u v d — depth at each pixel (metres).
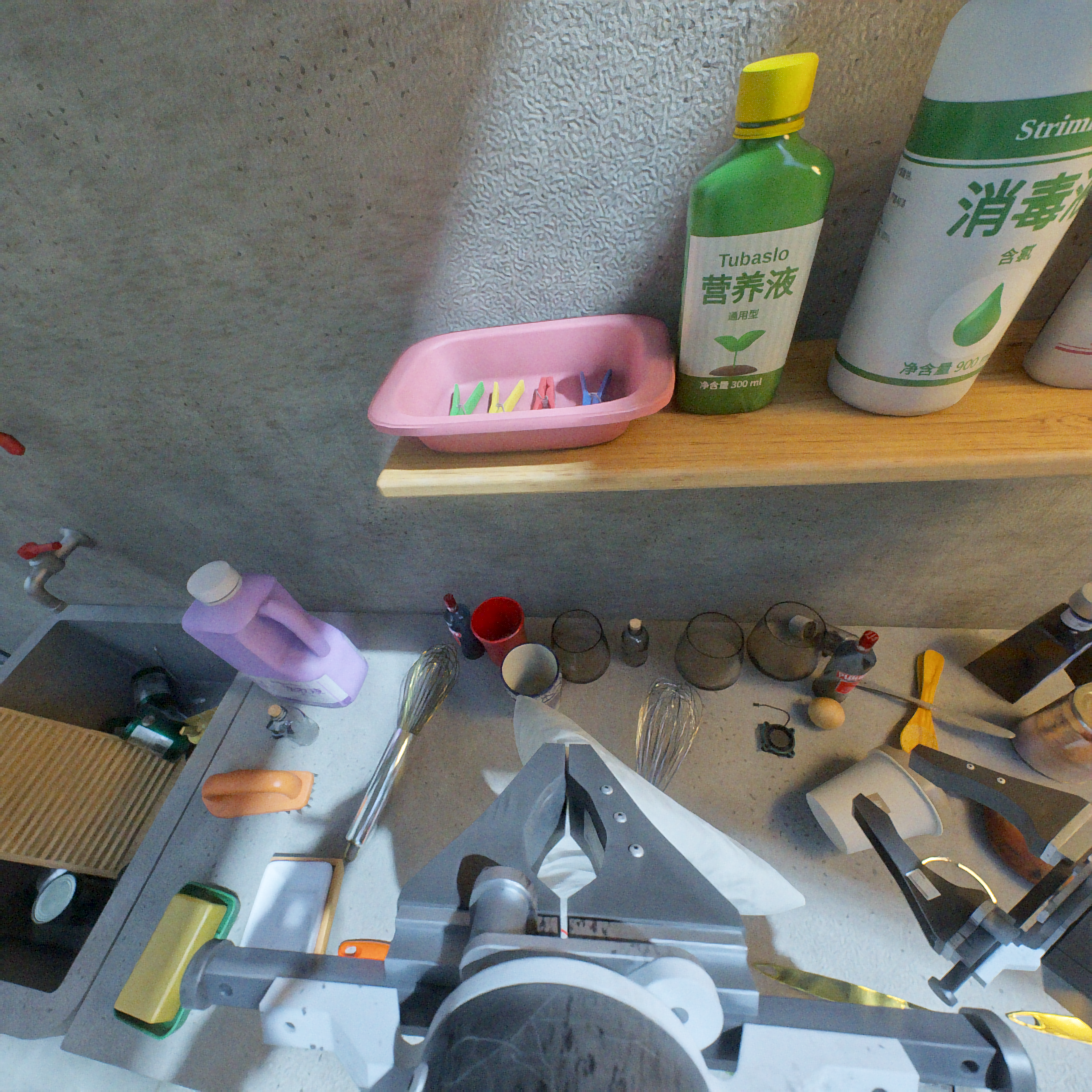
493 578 0.740
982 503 0.506
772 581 0.653
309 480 0.625
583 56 0.293
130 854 0.867
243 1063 0.495
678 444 0.337
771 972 0.473
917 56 0.274
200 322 0.469
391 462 0.384
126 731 0.885
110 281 0.449
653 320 0.375
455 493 0.365
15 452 0.620
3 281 0.465
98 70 0.330
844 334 0.319
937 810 0.472
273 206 0.381
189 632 0.618
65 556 0.791
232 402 0.542
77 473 0.682
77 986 0.565
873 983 0.457
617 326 0.385
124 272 0.441
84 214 0.406
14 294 0.474
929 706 0.589
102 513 0.752
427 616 0.845
